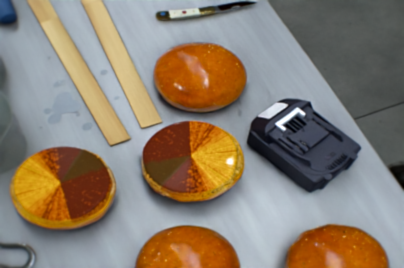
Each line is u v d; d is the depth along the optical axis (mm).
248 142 677
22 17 765
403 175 1516
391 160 1536
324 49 1691
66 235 634
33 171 603
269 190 661
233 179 614
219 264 571
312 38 1708
